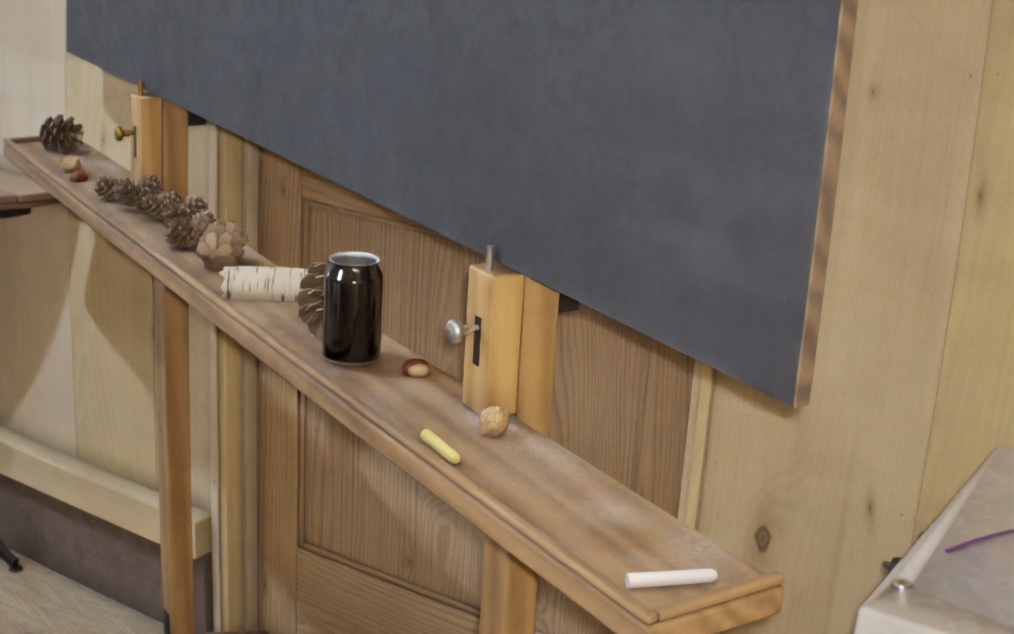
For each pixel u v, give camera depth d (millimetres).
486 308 1487
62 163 2439
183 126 2347
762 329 1168
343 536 2804
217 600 2904
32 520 3159
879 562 2102
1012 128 1851
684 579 1198
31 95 2881
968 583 1509
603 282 1341
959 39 1863
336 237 2638
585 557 1240
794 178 1116
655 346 2314
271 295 1844
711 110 1186
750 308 1177
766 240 1151
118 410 2950
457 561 2661
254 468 2865
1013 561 1562
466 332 1493
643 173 1272
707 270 1216
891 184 1962
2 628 2915
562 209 1381
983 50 1849
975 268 1923
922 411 2013
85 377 2986
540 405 1550
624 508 1336
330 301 1613
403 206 1639
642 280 1292
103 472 3005
